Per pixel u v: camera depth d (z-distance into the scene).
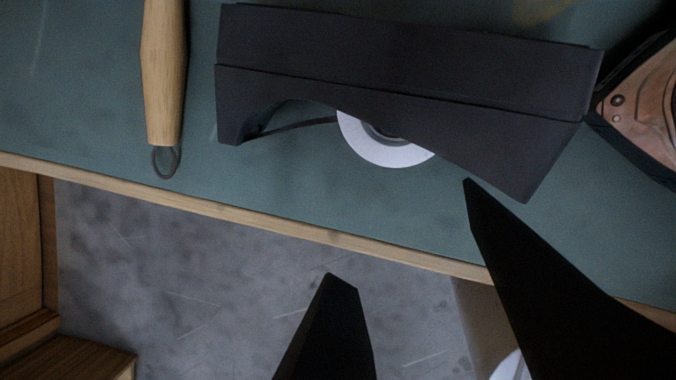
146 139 0.223
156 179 0.229
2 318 1.318
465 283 0.406
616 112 0.155
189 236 1.234
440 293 1.140
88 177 0.237
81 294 1.385
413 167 0.201
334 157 0.207
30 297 1.369
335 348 0.077
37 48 0.219
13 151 0.241
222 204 0.227
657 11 0.167
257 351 1.313
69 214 1.296
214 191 0.225
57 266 1.367
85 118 0.227
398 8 0.182
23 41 0.219
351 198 0.212
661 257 0.192
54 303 1.421
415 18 0.182
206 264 1.252
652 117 0.153
